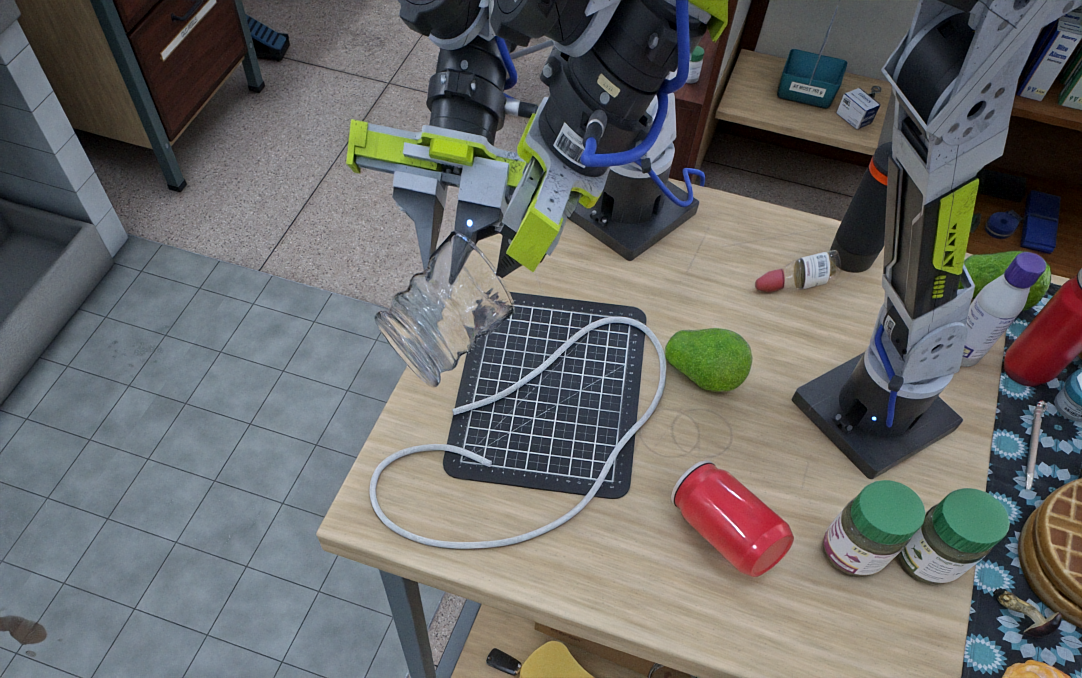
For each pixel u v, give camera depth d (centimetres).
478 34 53.0
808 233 95.6
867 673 71.9
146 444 187.1
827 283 92.1
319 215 220.5
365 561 79.2
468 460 81.0
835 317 89.9
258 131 235.3
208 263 211.9
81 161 192.2
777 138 232.3
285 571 173.2
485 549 76.9
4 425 189.1
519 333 88.2
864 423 80.5
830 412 82.2
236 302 206.1
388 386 194.9
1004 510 69.2
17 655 164.6
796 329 89.1
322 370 196.9
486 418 83.2
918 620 74.1
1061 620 74.1
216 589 171.3
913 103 49.1
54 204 200.8
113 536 176.6
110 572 172.8
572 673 137.0
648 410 83.2
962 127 48.4
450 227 218.9
